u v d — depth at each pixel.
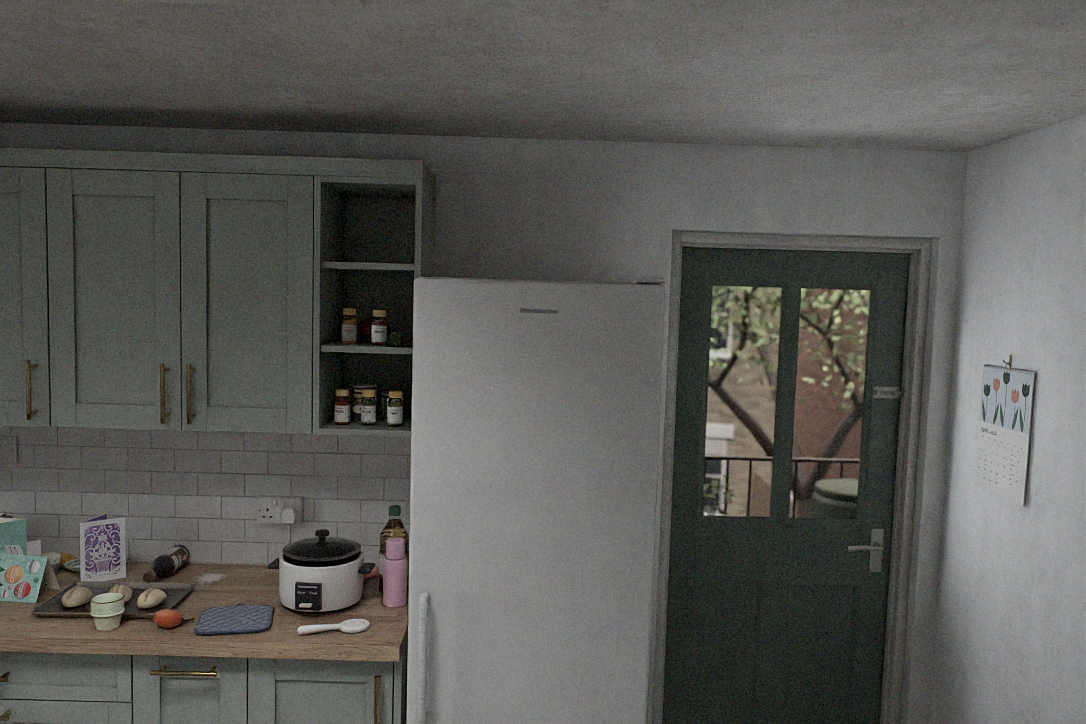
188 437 2.759
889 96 2.008
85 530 2.554
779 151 2.700
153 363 2.423
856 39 1.579
